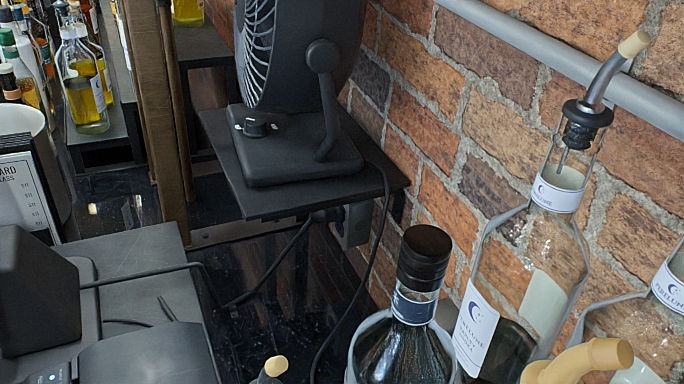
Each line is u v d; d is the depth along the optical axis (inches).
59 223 37.87
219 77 66.37
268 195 27.37
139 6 29.33
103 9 64.59
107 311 30.13
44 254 28.16
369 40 30.81
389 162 30.67
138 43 30.46
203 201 45.79
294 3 21.62
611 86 15.33
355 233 35.58
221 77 66.41
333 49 21.91
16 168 32.76
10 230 26.59
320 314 36.41
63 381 20.72
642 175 15.91
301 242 42.29
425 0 24.72
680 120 13.65
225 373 32.21
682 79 14.22
